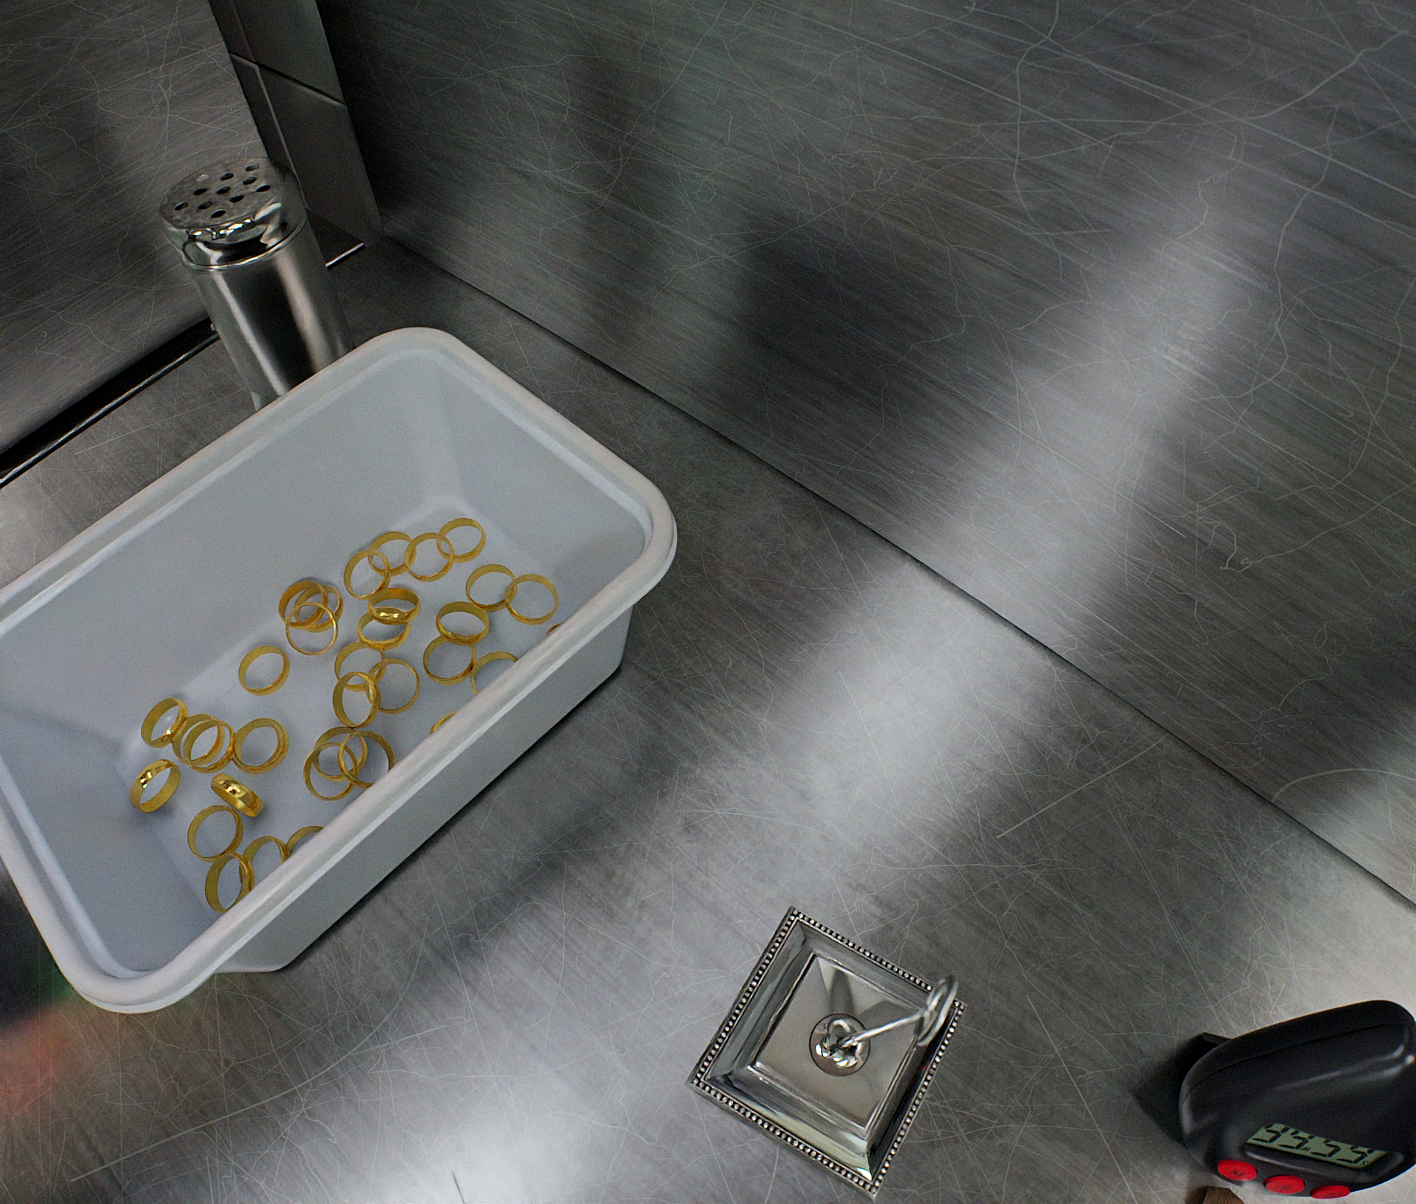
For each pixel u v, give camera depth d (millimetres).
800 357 307
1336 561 210
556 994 255
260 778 288
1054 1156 230
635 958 262
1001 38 181
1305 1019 196
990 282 231
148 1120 229
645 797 290
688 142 269
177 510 266
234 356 324
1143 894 272
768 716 307
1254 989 254
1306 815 277
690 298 325
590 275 357
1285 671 246
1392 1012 182
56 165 317
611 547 286
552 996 255
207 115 355
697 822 286
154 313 391
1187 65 159
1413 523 188
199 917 251
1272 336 185
